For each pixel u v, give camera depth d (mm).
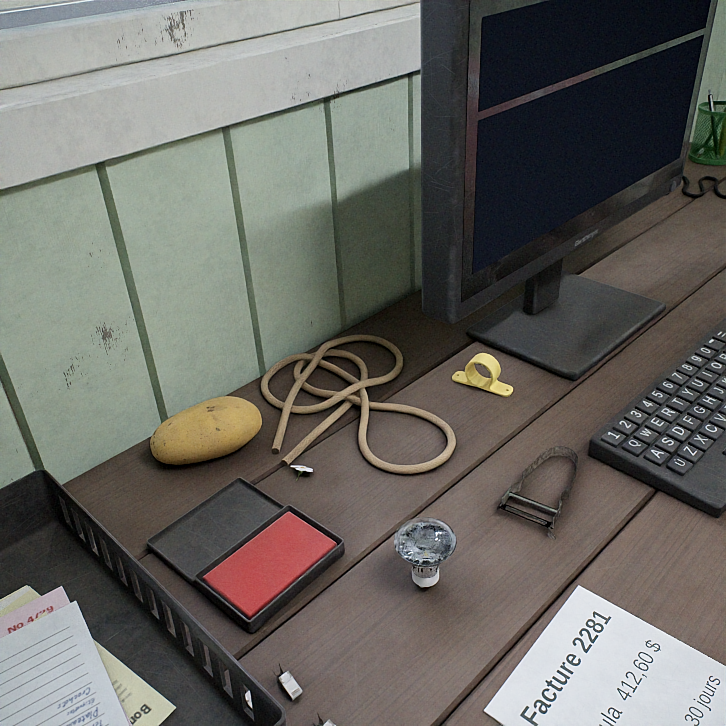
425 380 865
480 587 613
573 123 766
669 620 579
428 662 558
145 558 657
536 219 783
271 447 776
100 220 695
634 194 931
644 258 1101
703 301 987
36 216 651
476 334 926
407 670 553
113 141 668
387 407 814
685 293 1007
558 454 743
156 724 519
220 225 794
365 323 981
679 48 872
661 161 950
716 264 1073
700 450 716
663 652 554
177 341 810
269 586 606
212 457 747
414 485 718
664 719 512
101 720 520
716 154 1409
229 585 609
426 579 599
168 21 724
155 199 728
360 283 992
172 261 768
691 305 979
